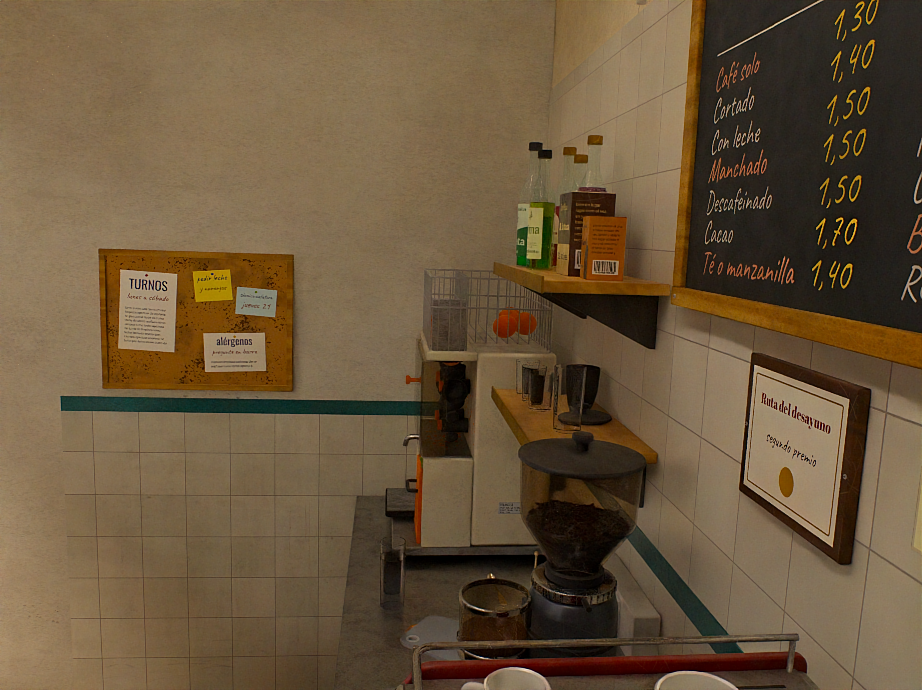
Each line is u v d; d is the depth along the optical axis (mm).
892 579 767
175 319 2487
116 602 2611
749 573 1070
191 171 2437
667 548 1383
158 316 2480
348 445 2614
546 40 2491
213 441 2565
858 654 818
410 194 2518
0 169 2377
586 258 1426
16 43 2330
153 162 2421
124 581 2603
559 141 2350
